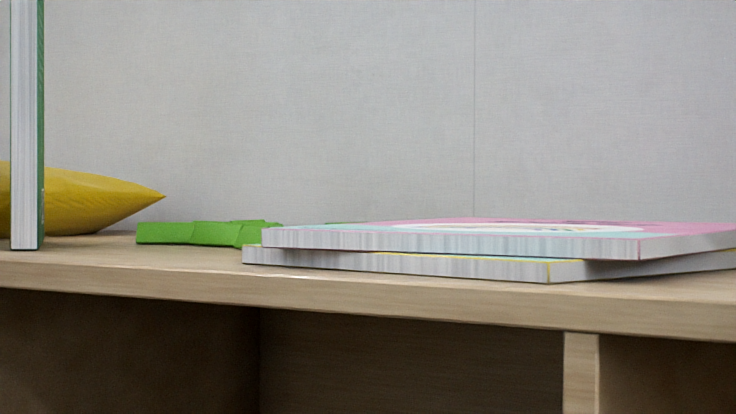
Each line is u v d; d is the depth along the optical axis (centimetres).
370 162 123.6
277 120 129.4
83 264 91.1
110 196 128.4
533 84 114.3
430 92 119.9
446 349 116.6
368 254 83.5
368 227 88.3
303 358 125.1
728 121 105.1
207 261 92.7
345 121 125.1
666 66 107.8
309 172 127.4
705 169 106.1
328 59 126.0
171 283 86.7
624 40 109.7
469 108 117.8
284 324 126.3
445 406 116.7
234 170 132.4
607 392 71.4
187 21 135.5
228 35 132.6
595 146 111.3
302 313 125.1
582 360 71.1
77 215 126.3
